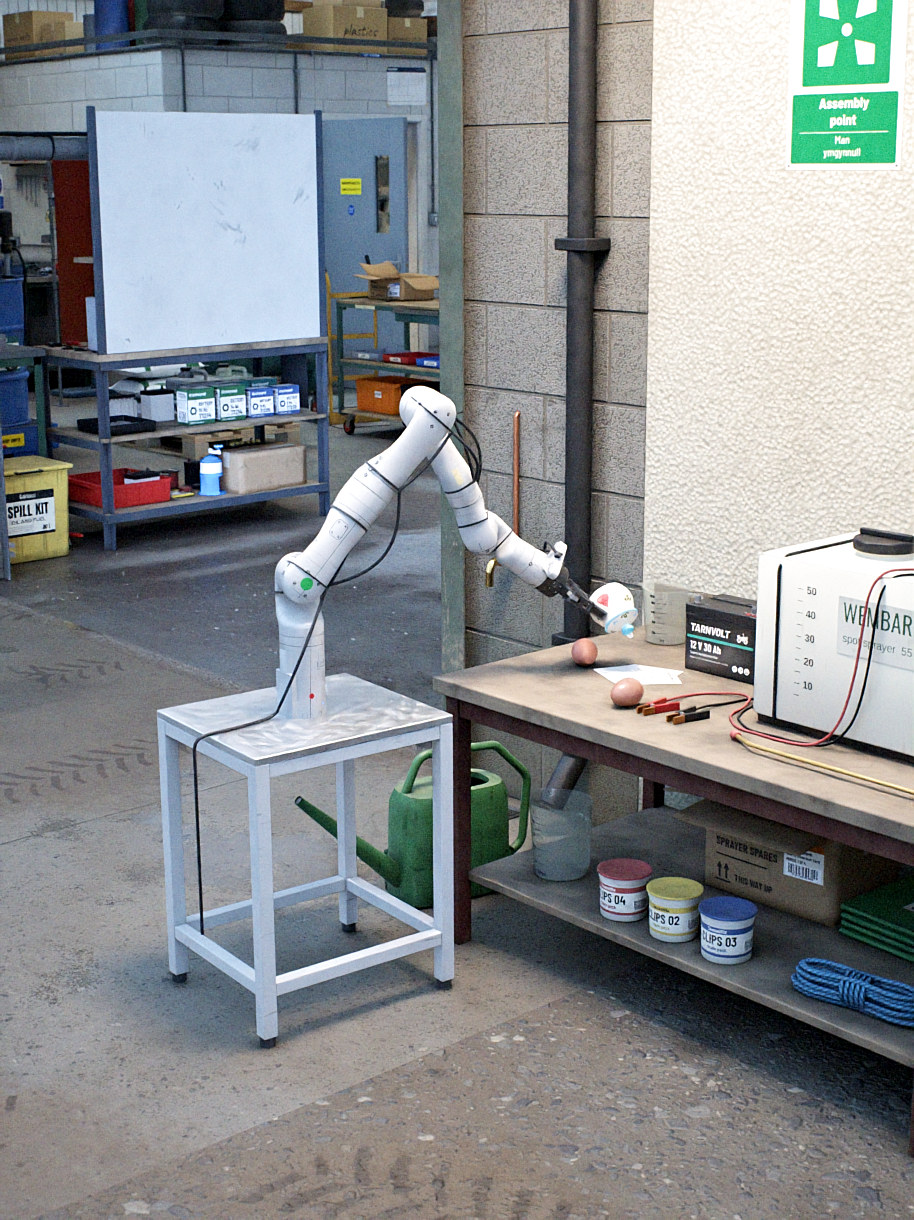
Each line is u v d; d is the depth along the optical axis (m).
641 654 4.063
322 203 8.647
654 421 4.336
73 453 11.100
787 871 3.739
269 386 8.869
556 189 4.452
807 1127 3.238
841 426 3.922
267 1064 3.483
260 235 8.446
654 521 4.389
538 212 4.513
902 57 3.653
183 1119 3.280
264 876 3.460
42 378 8.468
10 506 7.885
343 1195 3.033
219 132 8.196
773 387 4.046
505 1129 3.241
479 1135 3.221
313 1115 3.293
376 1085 3.400
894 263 3.751
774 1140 3.196
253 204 8.389
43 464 8.020
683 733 3.493
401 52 14.679
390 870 4.202
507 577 4.824
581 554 4.506
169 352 8.224
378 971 3.887
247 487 8.707
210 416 8.578
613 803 4.657
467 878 3.995
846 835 3.137
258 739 3.513
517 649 4.841
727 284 4.097
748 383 4.098
